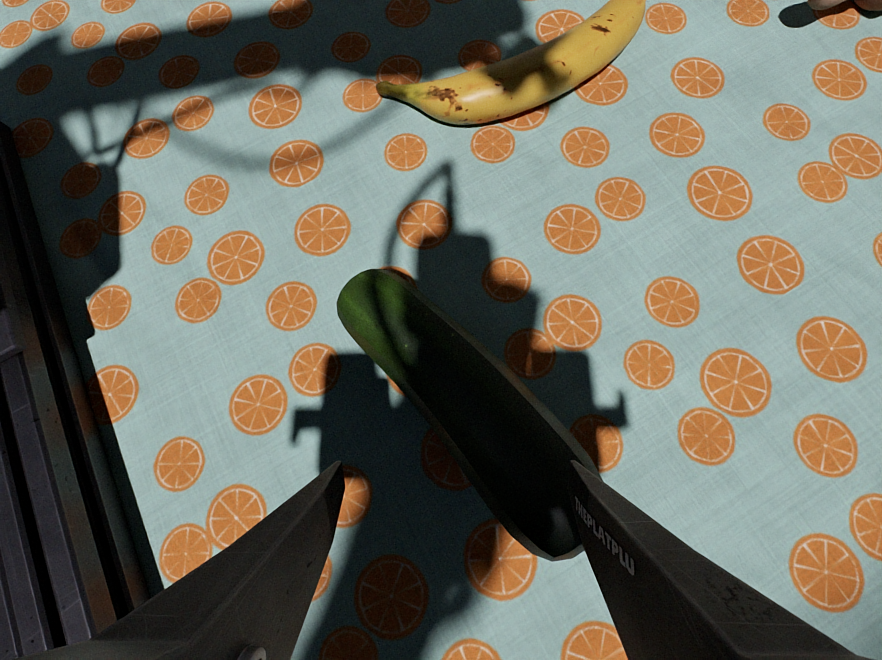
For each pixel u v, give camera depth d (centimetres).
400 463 18.2
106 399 19.7
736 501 17.0
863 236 19.7
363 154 22.7
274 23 25.7
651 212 20.7
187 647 5.4
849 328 18.6
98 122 24.4
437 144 22.5
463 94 20.6
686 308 19.3
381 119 23.2
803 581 16.0
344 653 16.3
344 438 18.6
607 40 20.8
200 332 20.4
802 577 16.1
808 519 16.6
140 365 20.1
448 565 17.0
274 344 20.0
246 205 22.2
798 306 19.0
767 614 5.7
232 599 6.3
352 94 23.8
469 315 19.8
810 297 19.1
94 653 5.0
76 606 14.6
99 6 27.1
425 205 21.6
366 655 16.3
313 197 22.1
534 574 16.7
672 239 20.2
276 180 22.5
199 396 19.5
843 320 18.7
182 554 17.7
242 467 18.5
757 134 21.5
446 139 22.6
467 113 21.1
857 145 21.0
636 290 19.6
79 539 15.6
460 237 20.9
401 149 22.6
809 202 20.3
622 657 15.7
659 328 19.1
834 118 21.5
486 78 20.4
